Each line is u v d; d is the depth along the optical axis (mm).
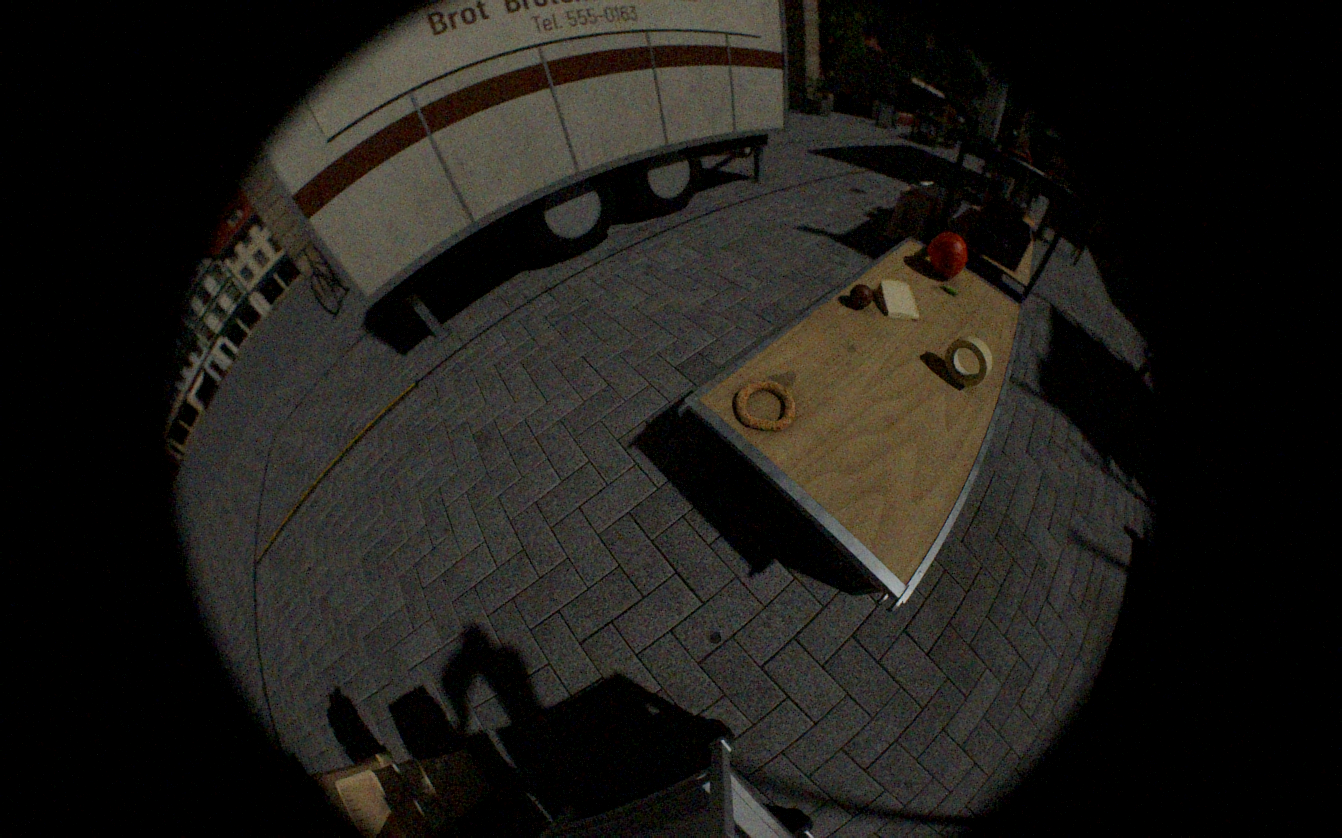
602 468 972
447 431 1171
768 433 572
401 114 601
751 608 708
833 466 519
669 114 1287
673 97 1205
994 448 766
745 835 282
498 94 783
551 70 806
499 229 1372
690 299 1331
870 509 468
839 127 4487
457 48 499
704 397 634
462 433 1147
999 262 928
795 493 505
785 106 1530
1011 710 354
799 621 670
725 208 1853
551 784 505
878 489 482
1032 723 292
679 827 289
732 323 1212
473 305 1687
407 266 1103
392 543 938
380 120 559
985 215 842
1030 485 666
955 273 691
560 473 986
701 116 1380
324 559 943
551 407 1131
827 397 591
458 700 640
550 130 1060
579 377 1185
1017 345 617
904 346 630
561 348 1294
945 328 643
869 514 465
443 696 645
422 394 1338
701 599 744
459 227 1160
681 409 623
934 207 1187
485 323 1536
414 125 674
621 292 1438
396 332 1804
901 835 262
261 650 664
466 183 1028
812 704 554
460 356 1425
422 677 675
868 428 543
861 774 418
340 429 1380
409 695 639
